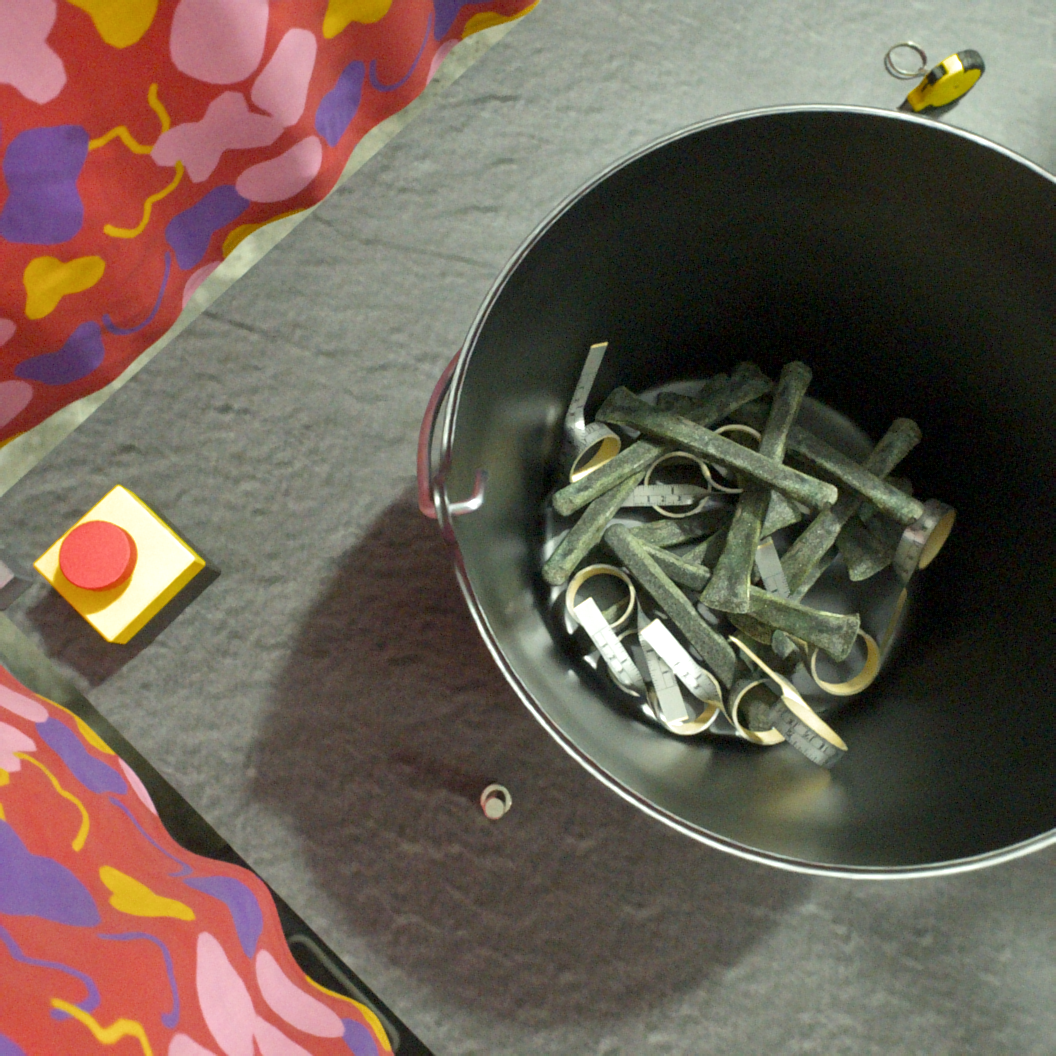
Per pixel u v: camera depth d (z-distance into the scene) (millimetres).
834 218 465
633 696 568
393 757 563
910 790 418
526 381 469
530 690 366
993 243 441
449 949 540
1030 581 483
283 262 633
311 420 609
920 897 548
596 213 416
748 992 536
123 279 549
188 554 535
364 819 555
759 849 338
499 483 470
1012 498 505
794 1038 531
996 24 679
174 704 569
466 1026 531
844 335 546
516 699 571
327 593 584
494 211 643
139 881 462
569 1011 533
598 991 536
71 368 571
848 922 545
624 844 553
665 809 344
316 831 554
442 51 660
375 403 612
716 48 672
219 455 603
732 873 550
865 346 545
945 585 556
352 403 612
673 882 549
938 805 393
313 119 577
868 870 336
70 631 578
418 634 579
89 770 510
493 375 422
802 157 431
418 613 582
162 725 566
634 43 673
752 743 557
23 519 593
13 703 518
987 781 397
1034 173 401
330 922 543
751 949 541
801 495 506
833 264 497
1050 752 392
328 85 579
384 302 627
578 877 549
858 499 534
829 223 469
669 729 543
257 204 613
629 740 457
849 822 391
